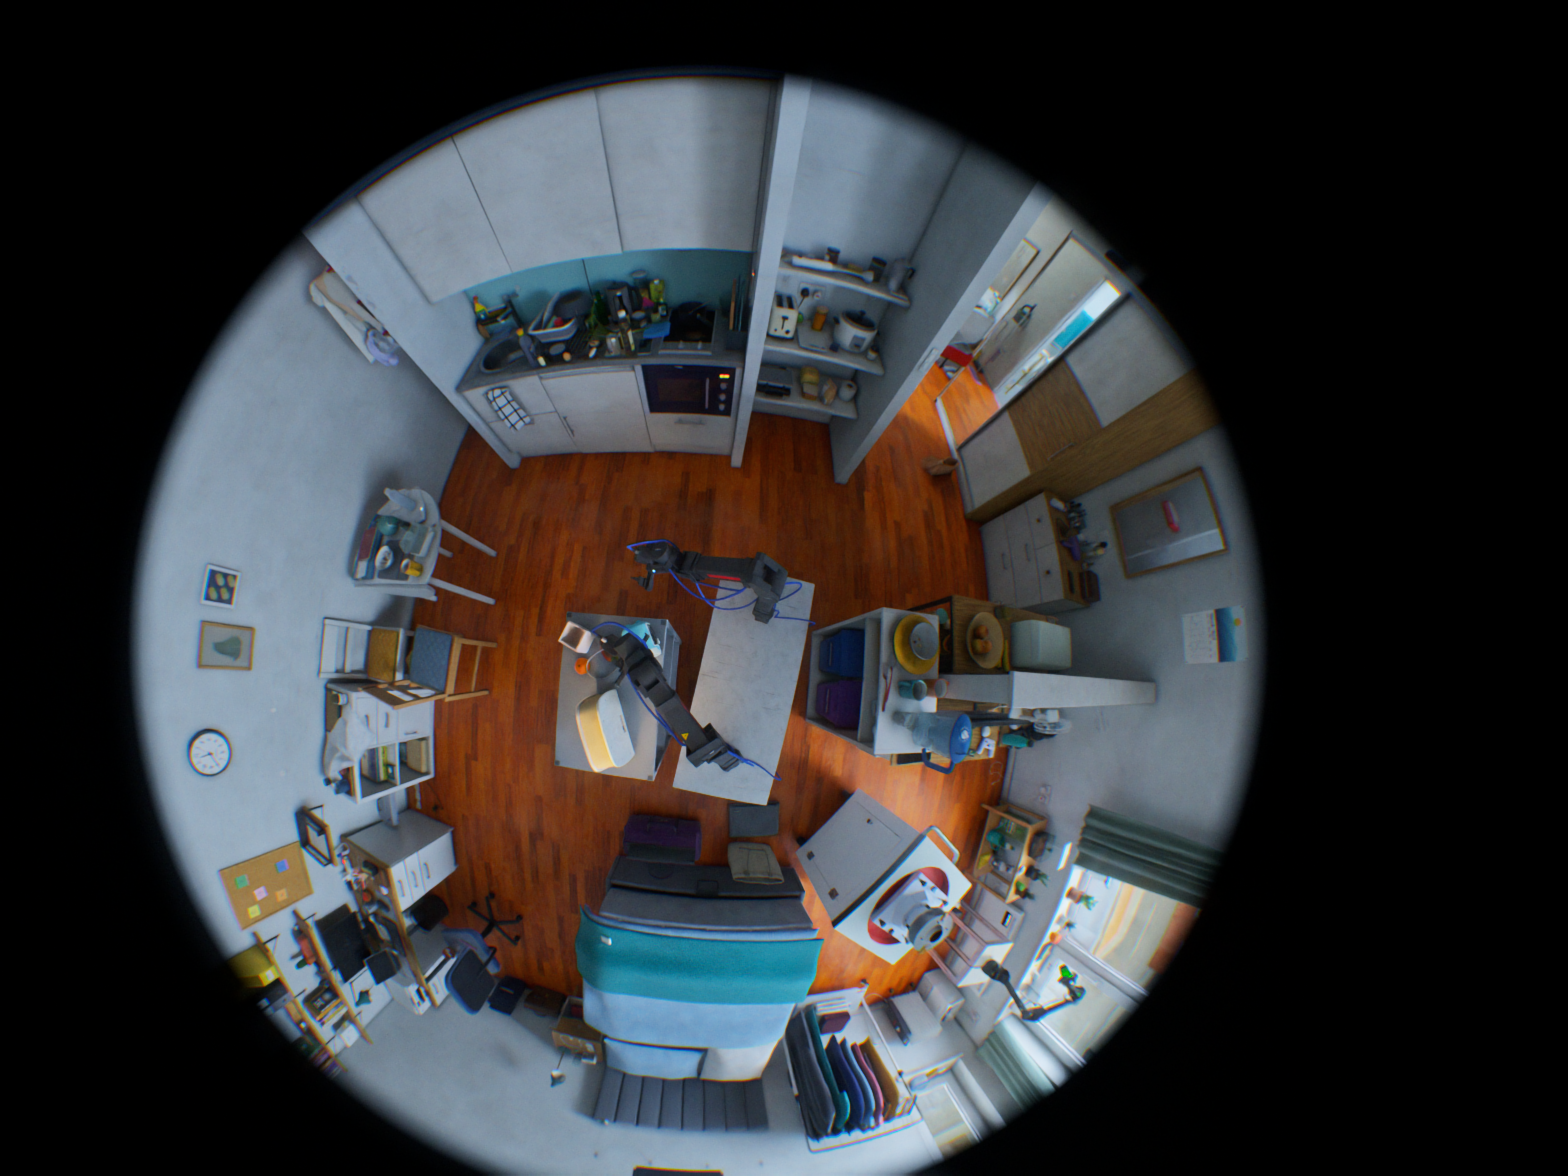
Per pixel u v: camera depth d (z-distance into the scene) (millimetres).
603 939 1175
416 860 1371
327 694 1180
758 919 1302
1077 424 841
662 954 1186
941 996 1304
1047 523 1324
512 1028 1200
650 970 1139
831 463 2101
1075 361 672
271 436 547
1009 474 1520
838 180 417
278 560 799
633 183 436
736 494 2071
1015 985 860
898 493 2081
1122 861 573
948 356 879
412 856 1345
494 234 531
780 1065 1151
